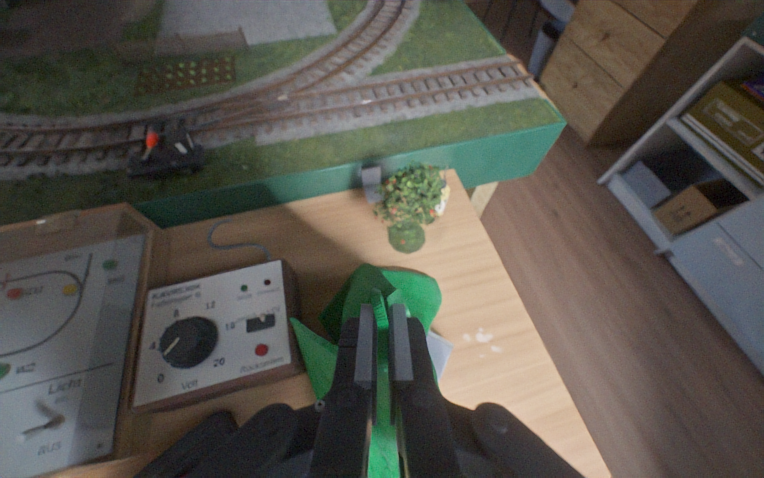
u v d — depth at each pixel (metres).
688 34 1.155
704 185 1.203
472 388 0.341
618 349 1.118
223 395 0.321
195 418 0.324
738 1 1.084
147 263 0.373
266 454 0.066
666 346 1.125
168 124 0.483
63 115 0.495
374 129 0.485
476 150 0.492
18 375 0.306
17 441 0.253
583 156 1.623
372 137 0.476
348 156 0.454
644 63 1.246
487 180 0.582
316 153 0.453
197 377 0.285
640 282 1.255
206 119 0.483
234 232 0.442
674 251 1.229
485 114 0.507
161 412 0.326
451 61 0.586
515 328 0.376
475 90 0.528
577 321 1.169
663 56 1.220
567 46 1.587
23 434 0.255
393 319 0.107
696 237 1.141
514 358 0.358
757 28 0.867
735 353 1.115
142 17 0.659
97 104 0.510
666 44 1.171
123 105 0.509
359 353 0.093
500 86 0.535
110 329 0.330
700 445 0.970
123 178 0.428
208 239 0.429
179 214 0.434
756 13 1.156
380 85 0.530
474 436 0.072
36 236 0.357
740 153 1.008
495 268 0.417
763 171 0.967
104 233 0.383
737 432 0.989
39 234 0.332
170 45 0.604
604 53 1.401
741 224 1.004
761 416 1.013
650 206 1.344
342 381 0.088
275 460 0.067
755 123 0.957
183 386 0.281
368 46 0.583
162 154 0.428
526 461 0.065
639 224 1.402
